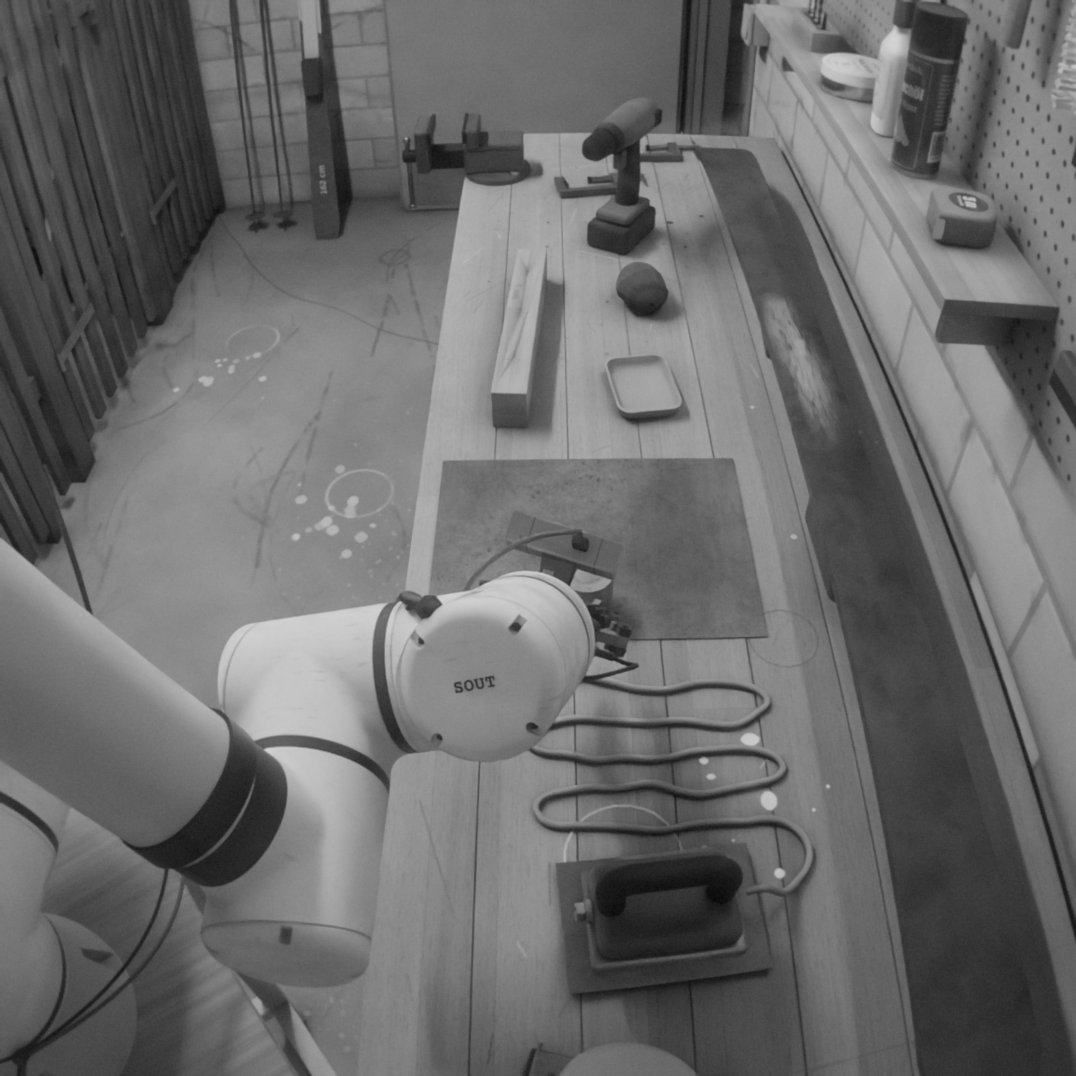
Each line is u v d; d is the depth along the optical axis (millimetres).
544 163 1779
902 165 971
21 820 645
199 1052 739
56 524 2302
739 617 1011
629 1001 734
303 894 492
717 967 745
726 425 1229
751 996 734
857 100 1131
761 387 1285
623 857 818
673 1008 729
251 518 2370
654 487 1148
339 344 2885
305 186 3529
